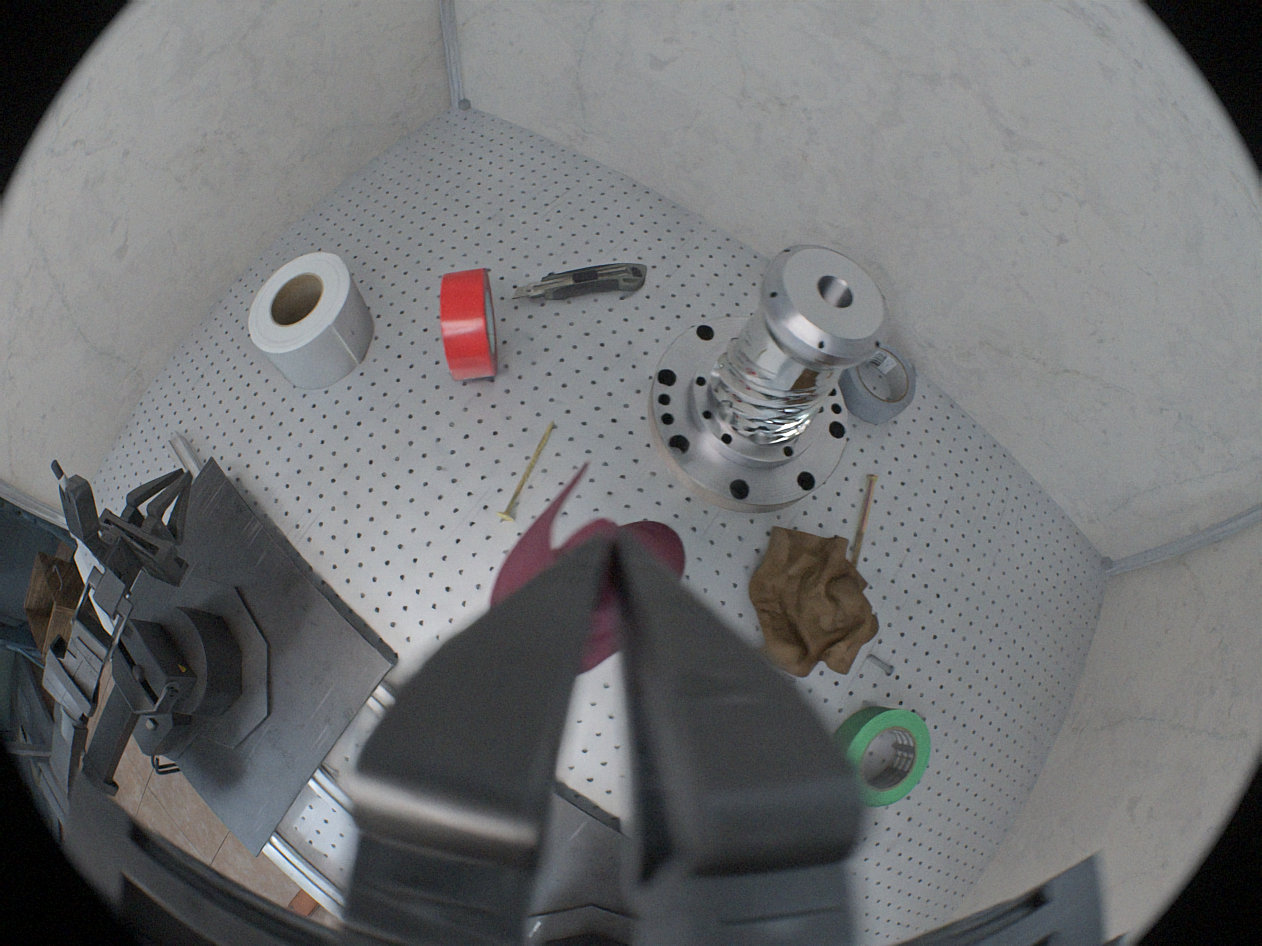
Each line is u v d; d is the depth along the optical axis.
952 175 0.445
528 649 0.065
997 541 0.653
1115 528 0.607
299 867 0.392
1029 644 0.609
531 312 0.679
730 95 0.542
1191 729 0.277
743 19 0.430
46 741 0.682
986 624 0.612
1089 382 0.496
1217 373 0.297
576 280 0.677
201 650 0.389
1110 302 0.395
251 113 0.461
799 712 0.057
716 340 0.649
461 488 0.598
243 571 0.497
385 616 0.542
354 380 0.624
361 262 0.682
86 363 0.419
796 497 0.597
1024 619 0.620
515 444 0.621
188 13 0.212
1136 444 0.483
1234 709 0.203
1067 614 0.630
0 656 0.647
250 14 0.311
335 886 0.406
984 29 0.267
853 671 0.578
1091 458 0.572
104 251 0.360
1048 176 0.353
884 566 0.623
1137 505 0.539
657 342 0.693
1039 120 0.309
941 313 0.614
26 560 0.923
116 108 0.223
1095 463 0.570
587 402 0.647
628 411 0.649
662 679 0.063
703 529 0.614
